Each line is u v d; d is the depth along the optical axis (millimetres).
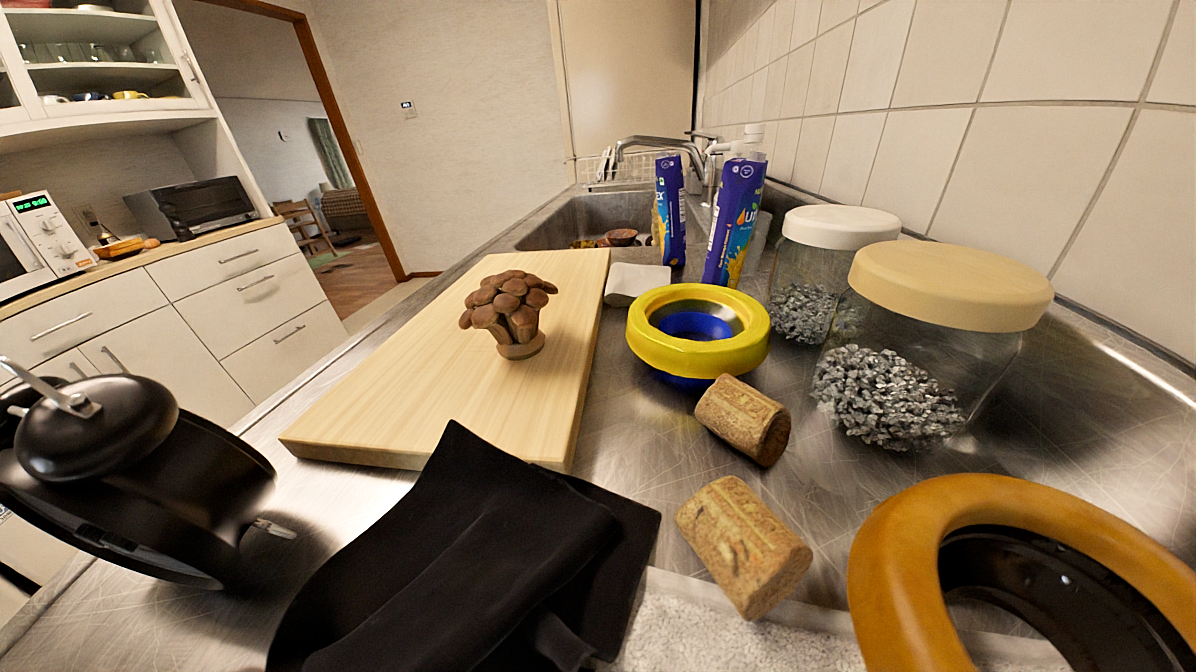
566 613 133
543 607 126
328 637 126
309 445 212
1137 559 84
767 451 194
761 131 472
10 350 717
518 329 255
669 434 219
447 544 163
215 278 1282
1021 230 178
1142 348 124
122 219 1230
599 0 1336
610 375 280
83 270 996
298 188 5407
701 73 1365
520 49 2020
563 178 2428
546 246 880
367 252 4293
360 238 4989
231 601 145
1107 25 121
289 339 1599
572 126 1638
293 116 5243
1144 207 118
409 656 103
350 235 5562
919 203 259
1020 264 147
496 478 189
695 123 1573
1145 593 81
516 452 189
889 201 295
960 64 211
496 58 2067
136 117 1027
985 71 193
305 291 1682
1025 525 108
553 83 2100
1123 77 119
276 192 5047
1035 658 98
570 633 114
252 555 166
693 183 992
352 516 185
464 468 191
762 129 471
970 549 119
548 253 525
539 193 2519
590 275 424
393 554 157
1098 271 139
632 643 124
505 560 146
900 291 148
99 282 931
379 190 2711
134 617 135
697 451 205
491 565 142
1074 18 136
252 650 128
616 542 160
